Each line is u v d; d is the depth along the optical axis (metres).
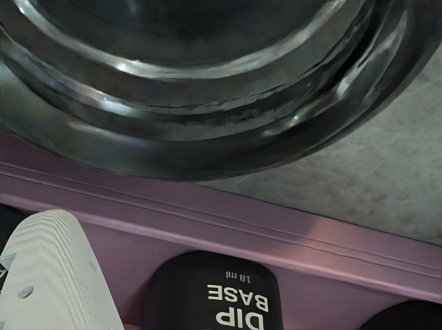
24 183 0.160
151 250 0.179
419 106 0.165
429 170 0.180
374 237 0.192
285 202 0.186
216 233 0.171
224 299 0.170
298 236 0.181
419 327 0.190
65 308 0.070
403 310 0.194
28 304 0.072
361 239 0.189
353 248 0.186
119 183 0.171
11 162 0.163
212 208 0.177
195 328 0.164
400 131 0.171
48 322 0.069
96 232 0.174
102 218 0.162
